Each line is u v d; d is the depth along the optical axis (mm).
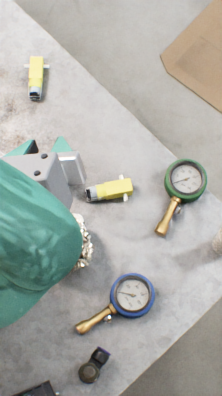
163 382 1820
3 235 498
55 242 520
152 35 2110
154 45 2101
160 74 2073
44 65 1061
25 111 1054
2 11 1103
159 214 1014
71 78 1072
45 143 1040
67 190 662
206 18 2130
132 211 1015
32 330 962
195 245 1003
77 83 1070
